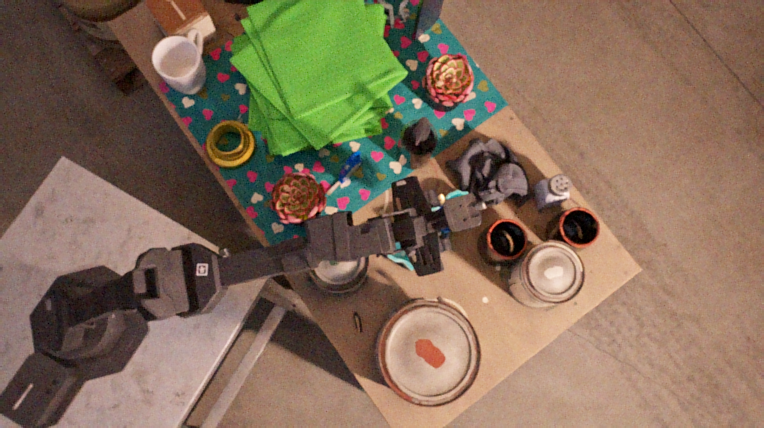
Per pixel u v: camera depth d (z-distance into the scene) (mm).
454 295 1162
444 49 1269
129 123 1973
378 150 1216
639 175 2009
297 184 1101
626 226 1970
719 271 1951
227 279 863
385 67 1142
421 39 1271
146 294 845
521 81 2063
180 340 1165
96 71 2006
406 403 1116
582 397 1849
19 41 2016
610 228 1966
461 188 1190
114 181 1930
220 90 1229
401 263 1154
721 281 1944
